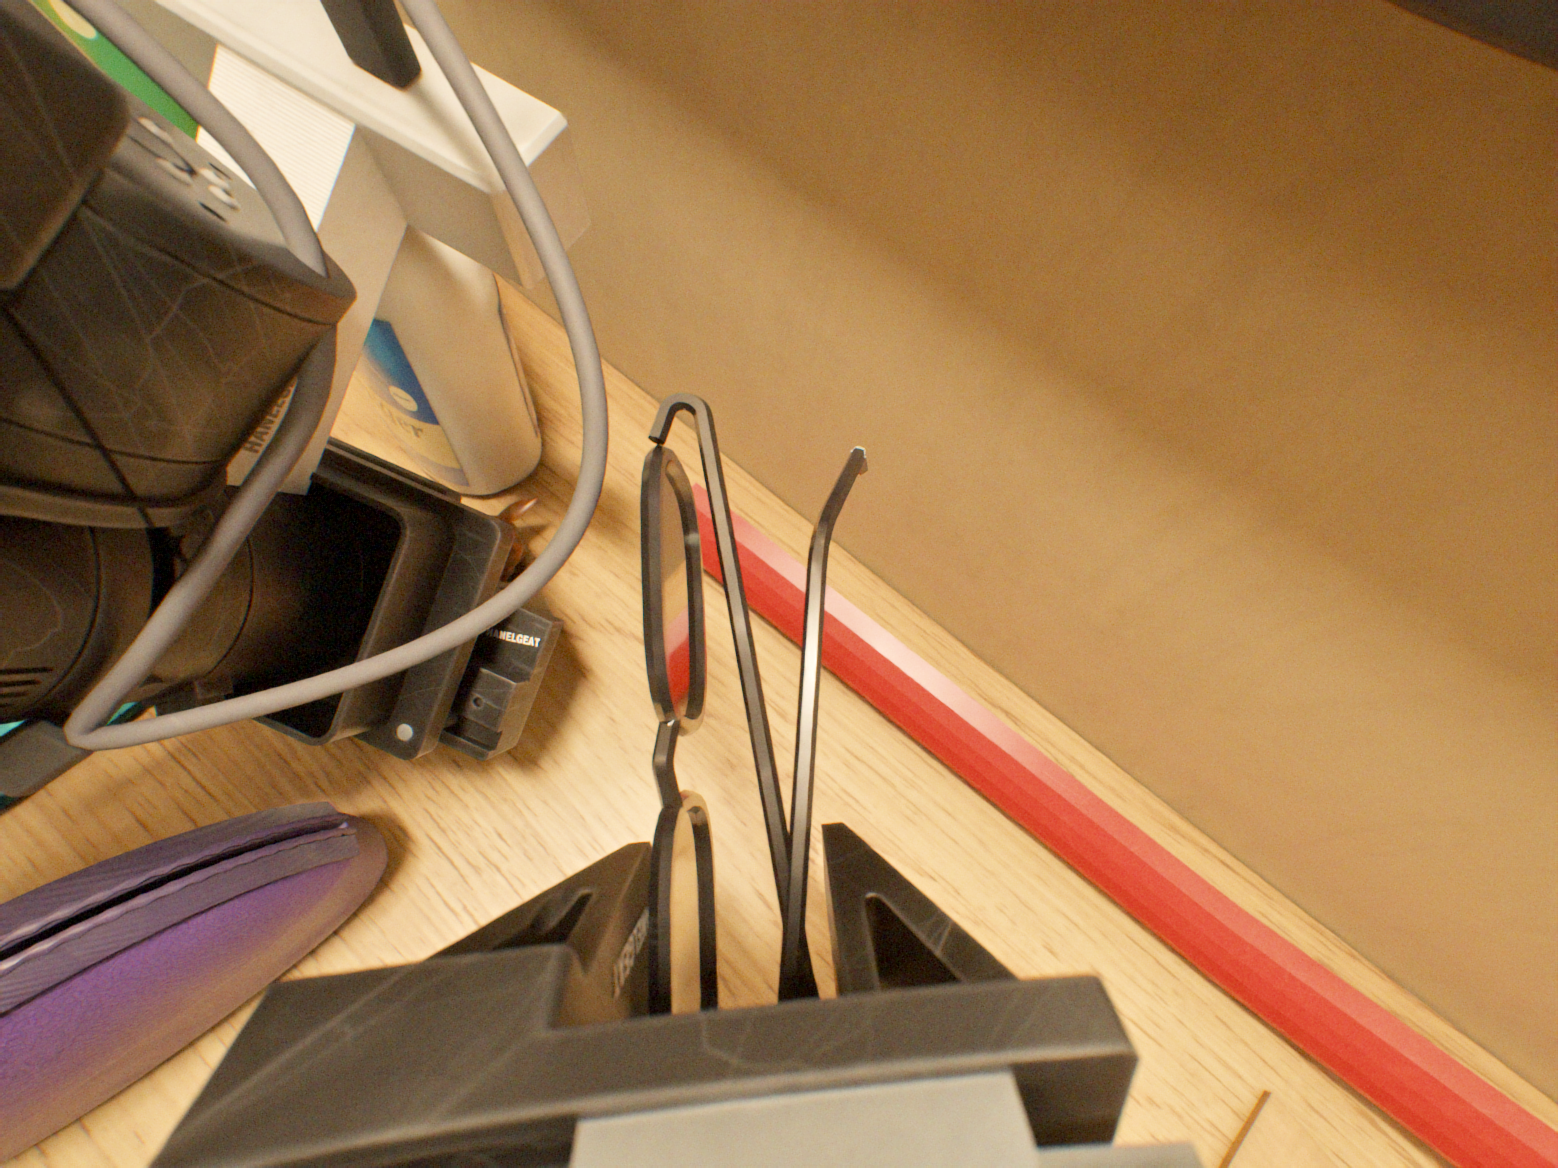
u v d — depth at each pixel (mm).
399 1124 62
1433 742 197
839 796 275
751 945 248
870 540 308
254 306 100
